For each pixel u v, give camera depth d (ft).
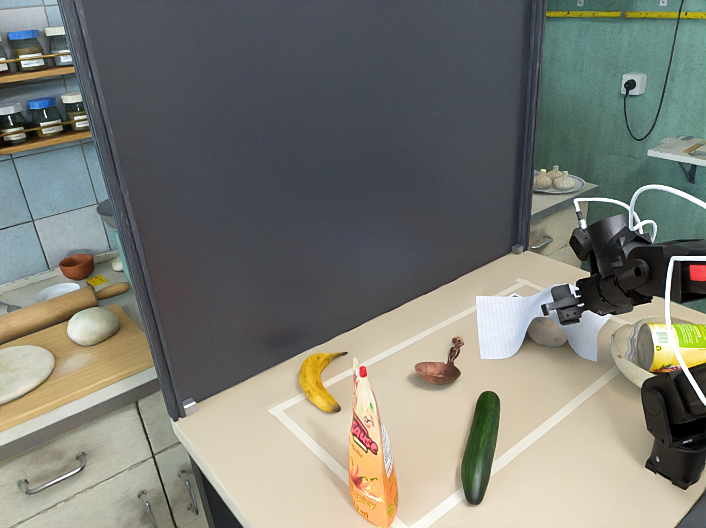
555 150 7.757
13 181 4.193
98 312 3.591
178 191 2.535
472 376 3.028
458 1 3.193
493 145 3.793
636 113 6.703
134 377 3.303
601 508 2.226
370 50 2.930
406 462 2.515
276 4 2.533
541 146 7.915
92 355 3.442
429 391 2.941
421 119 3.310
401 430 2.698
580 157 7.489
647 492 2.278
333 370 3.154
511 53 3.610
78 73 2.112
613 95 6.854
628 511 2.204
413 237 3.596
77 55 2.053
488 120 3.680
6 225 4.259
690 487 2.282
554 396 2.841
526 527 2.174
